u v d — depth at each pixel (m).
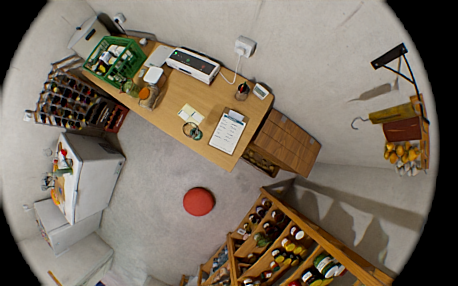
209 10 0.404
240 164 1.644
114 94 0.812
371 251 0.232
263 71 0.664
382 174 0.440
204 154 0.792
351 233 0.483
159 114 0.802
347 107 0.444
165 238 1.611
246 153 1.533
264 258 0.761
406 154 0.161
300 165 0.928
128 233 1.613
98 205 1.326
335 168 1.011
